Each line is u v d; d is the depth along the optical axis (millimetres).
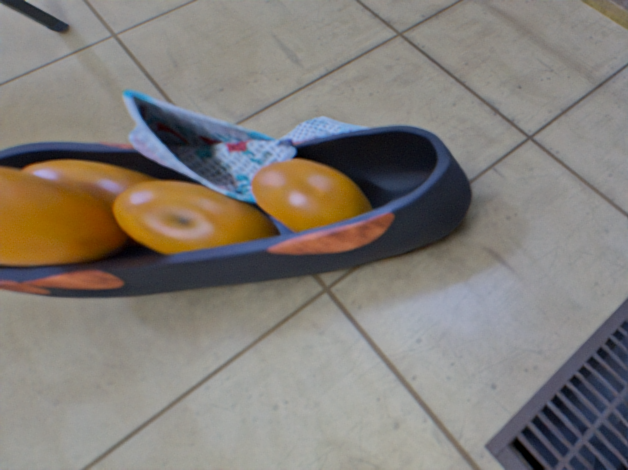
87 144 200
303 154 209
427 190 194
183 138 204
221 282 202
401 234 206
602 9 355
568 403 212
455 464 202
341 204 195
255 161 203
